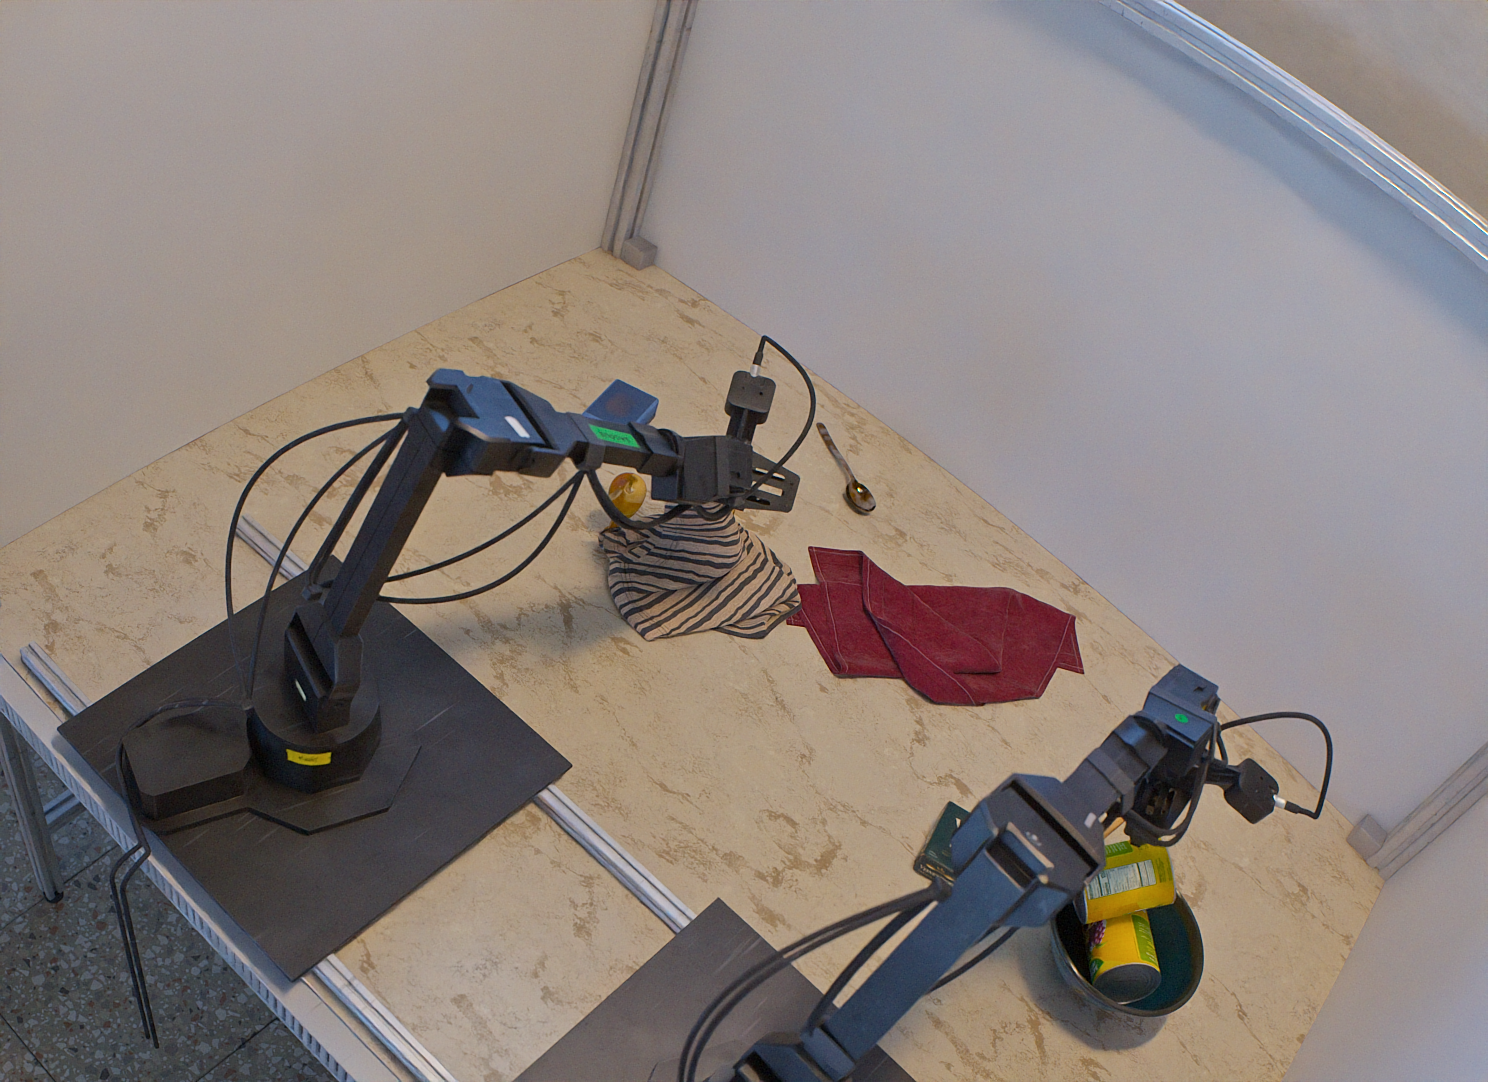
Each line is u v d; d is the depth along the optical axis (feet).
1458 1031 3.161
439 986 4.250
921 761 4.947
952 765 4.959
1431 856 4.594
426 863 4.358
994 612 5.312
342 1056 4.106
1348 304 3.870
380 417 3.666
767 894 4.568
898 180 5.015
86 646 4.722
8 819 7.077
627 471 5.504
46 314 4.200
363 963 4.255
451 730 4.624
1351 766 5.007
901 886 4.657
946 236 5.030
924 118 4.719
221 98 3.992
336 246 5.009
